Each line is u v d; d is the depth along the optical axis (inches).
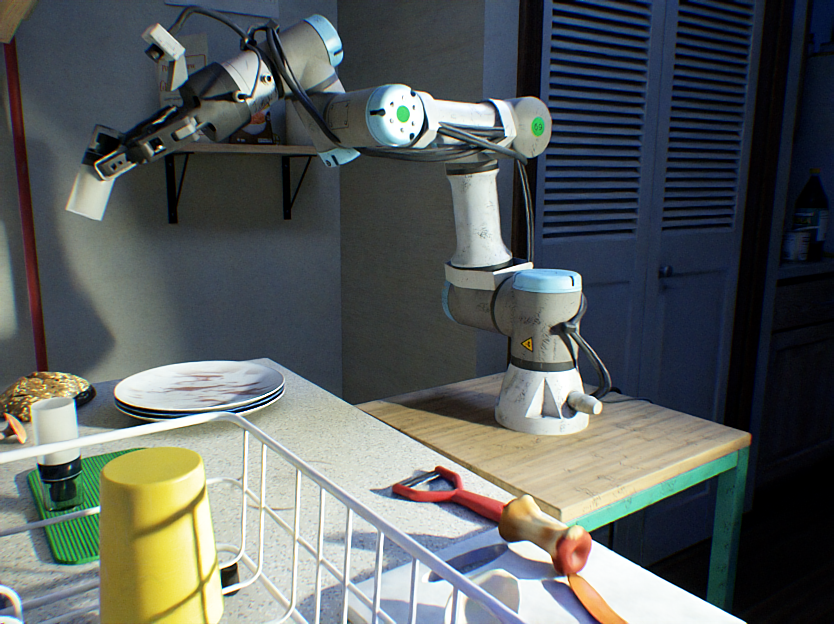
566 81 64.85
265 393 34.22
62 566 20.89
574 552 19.71
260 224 76.16
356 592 14.63
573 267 69.29
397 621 17.69
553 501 28.44
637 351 77.09
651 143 72.63
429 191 65.94
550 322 35.29
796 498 104.76
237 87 29.48
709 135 78.21
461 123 31.75
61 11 62.53
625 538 81.65
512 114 33.26
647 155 72.60
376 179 73.71
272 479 26.91
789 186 113.78
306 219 79.08
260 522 18.43
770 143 81.75
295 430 32.08
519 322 36.19
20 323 64.86
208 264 73.72
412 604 12.89
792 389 97.72
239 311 76.49
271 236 77.10
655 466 31.91
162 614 15.63
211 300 74.55
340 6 76.26
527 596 18.76
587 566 20.21
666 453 33.41
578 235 69.60
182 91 29.90
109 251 68.10
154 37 27.99
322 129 31.08
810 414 101.88
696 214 79.05
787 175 85.71
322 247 80.78
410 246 69.62
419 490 25.20
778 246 87.27
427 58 64.04
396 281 72.49
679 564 86.81
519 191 61.29
